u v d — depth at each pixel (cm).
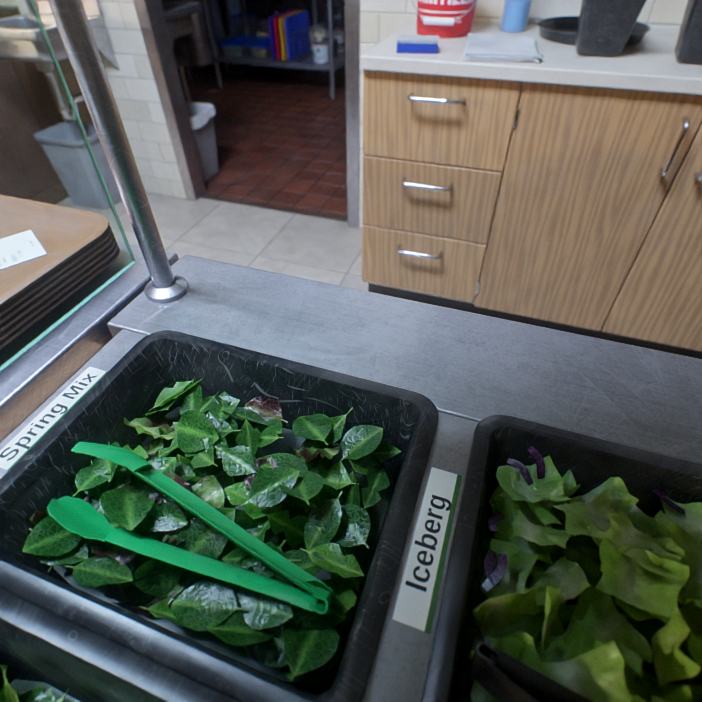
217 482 39.5
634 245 139.5
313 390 45.9
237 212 252.7
